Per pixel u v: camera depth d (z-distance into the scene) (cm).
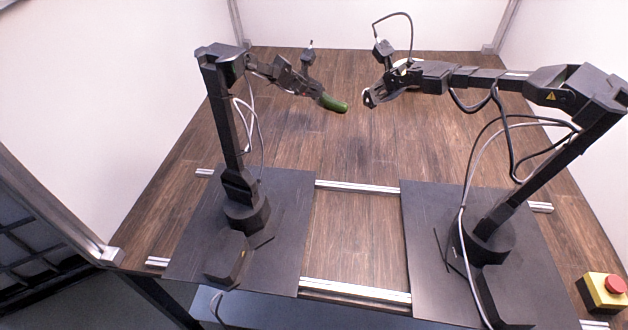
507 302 59.0
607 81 41.3
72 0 66.8
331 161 98.5
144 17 89.5
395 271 72.1
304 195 85.8
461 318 62.3
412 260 71.1
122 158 84.2
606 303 60.4
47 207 60.7
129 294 154.3
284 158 100.5
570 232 77.4
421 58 142.9
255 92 129.4
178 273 71.6
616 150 75.1
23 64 57.4
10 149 56.1
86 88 71.8
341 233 79.7
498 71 52.1
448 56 142.7
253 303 125.4
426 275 68.5
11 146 56.2
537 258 70.4
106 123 78.1
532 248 72.1
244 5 147.0
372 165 96.4
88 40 71.5
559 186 87.5
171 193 92.1
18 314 149.0
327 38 151.5
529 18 117.9
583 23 89.1
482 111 112.9
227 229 72.9
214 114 58.9
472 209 70.6
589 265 71.3
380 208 84.7
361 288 67.6
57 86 64.7
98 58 74.6
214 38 133.1
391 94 75.6
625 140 72.6
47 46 62.0
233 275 67.2
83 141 71.9
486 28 137.2
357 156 99.6
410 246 73.6
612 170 75.9
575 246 74.8
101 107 76.3
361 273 72.1
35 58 59.7
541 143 99.9
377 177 92.8
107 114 78.3
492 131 105.0
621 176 73.1
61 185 67.1
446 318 62.3
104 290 156.3
